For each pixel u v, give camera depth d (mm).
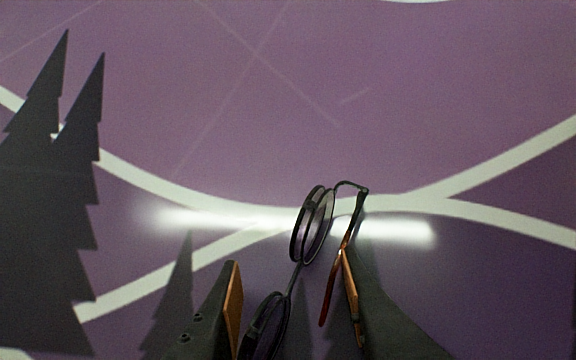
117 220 198
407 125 202
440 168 192
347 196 191
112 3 253
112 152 212
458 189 188
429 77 211
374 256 180
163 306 180
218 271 183
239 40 233
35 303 186
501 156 192
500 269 173
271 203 193
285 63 224
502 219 181
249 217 192
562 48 211
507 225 179
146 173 206
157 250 190
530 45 213
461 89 207
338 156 199
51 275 190
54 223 200
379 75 215
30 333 181
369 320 119
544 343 161
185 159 207
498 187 186
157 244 191
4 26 254
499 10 223
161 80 227
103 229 197
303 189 195
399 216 185
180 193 200
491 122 199
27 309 185
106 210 200
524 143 193
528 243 176
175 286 183
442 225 182
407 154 196
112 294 184
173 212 196
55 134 220
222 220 192
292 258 164
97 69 234
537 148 191
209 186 200
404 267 177
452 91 207
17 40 248
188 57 231
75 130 220
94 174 208
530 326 164
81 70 235
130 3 251
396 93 210
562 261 172
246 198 196
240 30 235
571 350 159
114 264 189
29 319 183
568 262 171
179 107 219
